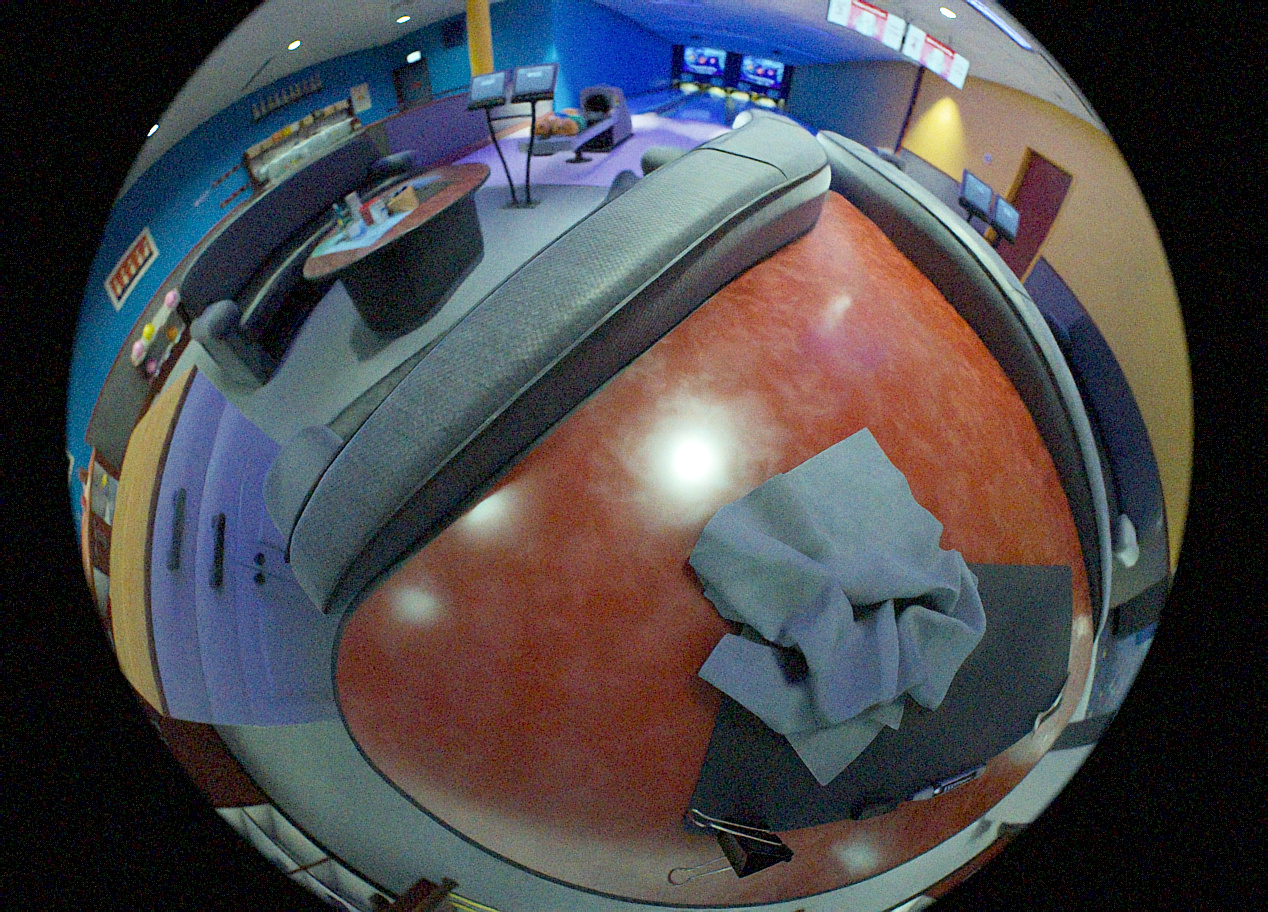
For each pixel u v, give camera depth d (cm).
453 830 9.7
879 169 54.6
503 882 30.8
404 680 16.0
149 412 24.4
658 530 23.0
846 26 130.9
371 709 14.2
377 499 19.3
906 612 17.3
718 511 22.1
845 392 30.2
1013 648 14.3
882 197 54.0
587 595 20.5
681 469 25.5
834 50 430.5
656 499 24.2
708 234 29.6
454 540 21.9
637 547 22.4
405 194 107.1
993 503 23.6
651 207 29.7
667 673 18.0
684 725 16.0
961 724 11.9
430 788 11.6
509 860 8.8
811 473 25.4
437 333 142.3
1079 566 16.4
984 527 22.2
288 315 153.6
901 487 24.3
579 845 10.5
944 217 40.1
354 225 94.0
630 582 21.1
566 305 24.5
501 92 142.2
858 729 14.3
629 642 19.0
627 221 28.7
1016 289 30.4
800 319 35.6
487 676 17.2
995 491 24.3
